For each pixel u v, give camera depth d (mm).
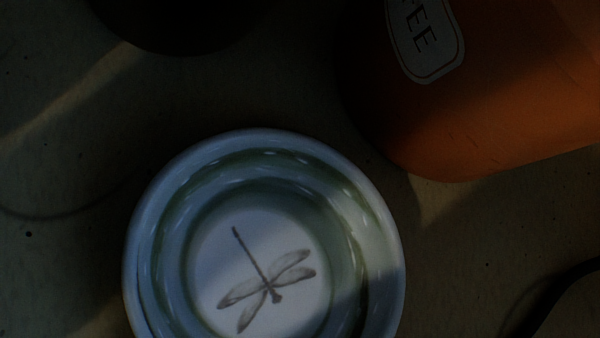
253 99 216
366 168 236
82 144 183
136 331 164
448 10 165
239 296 196
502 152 204
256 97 217
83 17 187
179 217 186
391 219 211
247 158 197
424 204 247
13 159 171
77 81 184
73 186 180
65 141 181
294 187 208
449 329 245
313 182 210
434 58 179
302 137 199
